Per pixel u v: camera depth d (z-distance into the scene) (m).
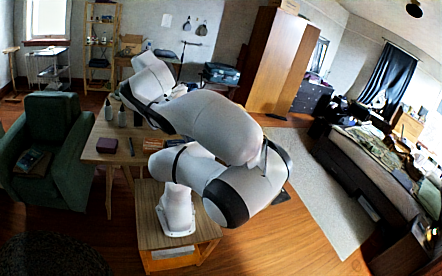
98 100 2.466
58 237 0.809
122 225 1.105
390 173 1.473
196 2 2.540
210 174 0.443
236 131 0.289
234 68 3.042
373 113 3.268
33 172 0.742
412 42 2.386
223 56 3.191
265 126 3.063
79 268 0.705
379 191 1.474
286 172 0.340
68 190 0.802
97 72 2.660
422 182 1.311
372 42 3.173
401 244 0.764
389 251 0.848
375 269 0.893
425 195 0.974
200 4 2.574
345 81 3.896
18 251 0.533
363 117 3.681
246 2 2.732
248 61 3.128
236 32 2.999
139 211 0.705
